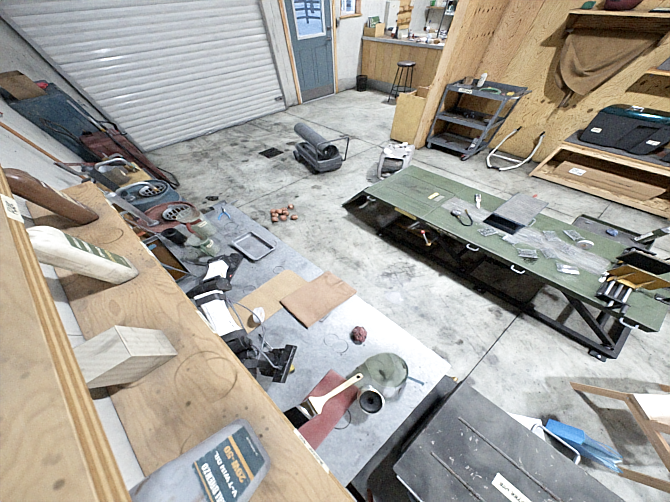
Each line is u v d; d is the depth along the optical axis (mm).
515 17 2213
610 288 1250
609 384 1426
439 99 2672
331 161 2745
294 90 4229
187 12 2692
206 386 401
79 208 634
